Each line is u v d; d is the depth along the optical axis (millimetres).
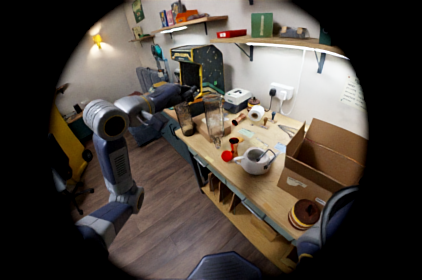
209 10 956
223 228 1197
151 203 1462
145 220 1323
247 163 586
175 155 1973
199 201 1423
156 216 1347
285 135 778
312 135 532
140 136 2061
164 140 2265
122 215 324
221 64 1005
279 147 714
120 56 2624
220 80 1070
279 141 749
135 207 396
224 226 1209
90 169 1959
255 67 936
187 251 1084
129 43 2610
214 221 1254
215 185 1300
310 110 786
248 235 1013
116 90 2876
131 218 1348
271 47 778
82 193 1542
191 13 990
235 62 1046
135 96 293
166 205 1428
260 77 947
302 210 404
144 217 1348
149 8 1559
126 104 276
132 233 1231
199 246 1106
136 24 2120
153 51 1393
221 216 1281
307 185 436
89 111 230
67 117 2390
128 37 2543
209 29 1061
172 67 1893
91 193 1624
